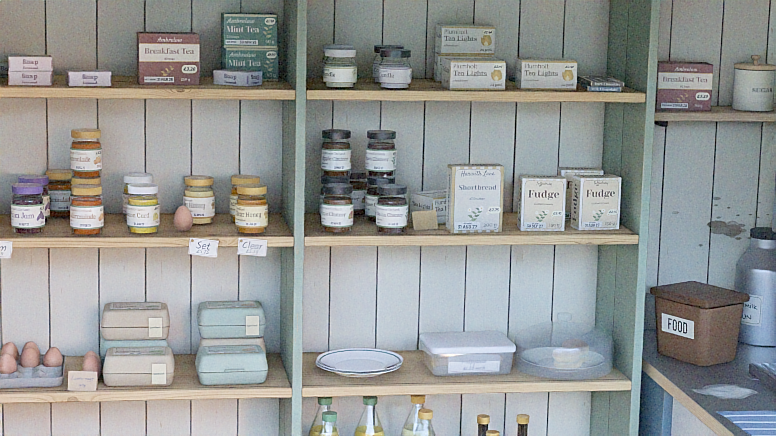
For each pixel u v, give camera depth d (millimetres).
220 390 3523
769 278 3817
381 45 3627
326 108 3764
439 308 3892
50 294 3742
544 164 3869
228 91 3414
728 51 3895
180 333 3805
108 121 3692
